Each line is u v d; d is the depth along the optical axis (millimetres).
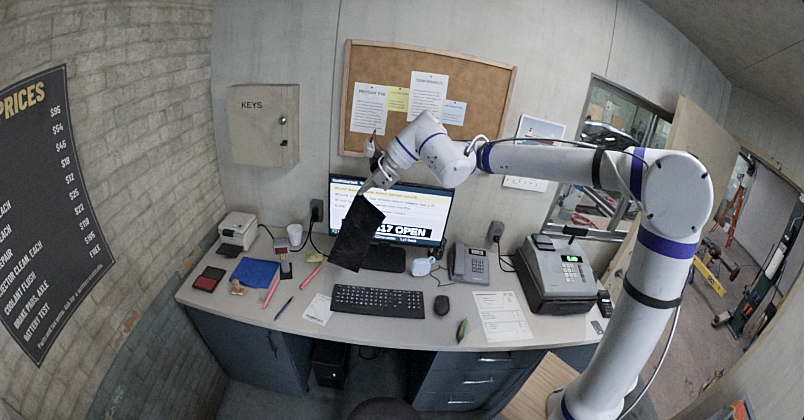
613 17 812
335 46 989
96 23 327
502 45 960
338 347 1442
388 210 1178
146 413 606
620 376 340
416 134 765
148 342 736
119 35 441
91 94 416
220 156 1235
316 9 906
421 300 1104
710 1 321
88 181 474
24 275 209
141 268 745
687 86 889
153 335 775
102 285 535
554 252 1197
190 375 991
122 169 623
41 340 222
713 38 527
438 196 1138
